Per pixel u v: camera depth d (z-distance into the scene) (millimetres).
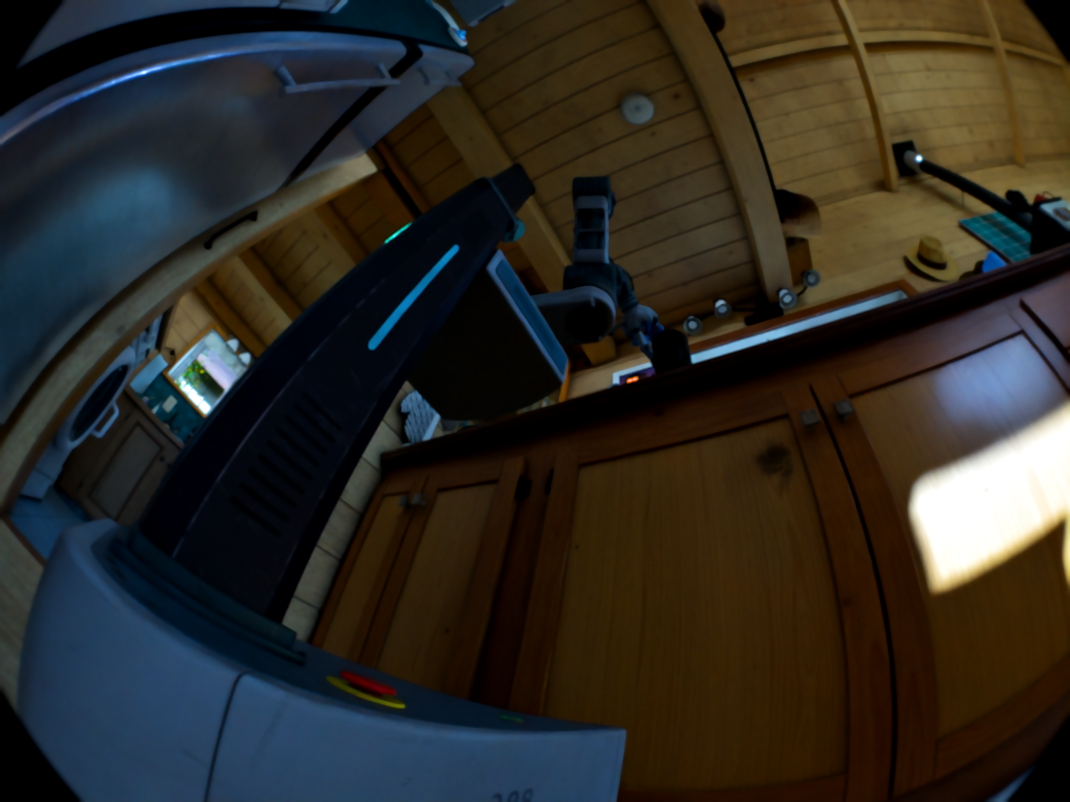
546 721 280
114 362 600
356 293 294
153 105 176
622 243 1687
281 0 214
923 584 269
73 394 384
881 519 363
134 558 92
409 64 643
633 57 1087
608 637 478
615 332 2047
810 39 1345
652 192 1488
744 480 549
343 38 397
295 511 194
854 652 273
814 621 339
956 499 298
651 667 413
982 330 383
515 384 686
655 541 560
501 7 893
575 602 549
